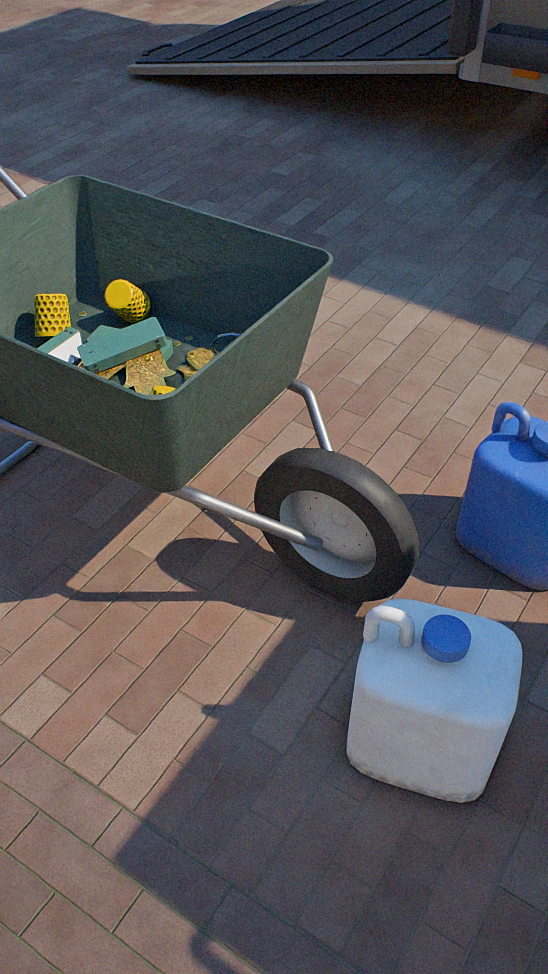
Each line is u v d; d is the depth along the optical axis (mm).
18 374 1297
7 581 1583
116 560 1622
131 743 1341
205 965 1107
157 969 1104
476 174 2920
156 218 1591
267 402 1478
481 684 1137
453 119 3293
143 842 1225
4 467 1792
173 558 1626
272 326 1313
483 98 3463
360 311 2275
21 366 1270
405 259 2483
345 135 3172
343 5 3898
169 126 3230
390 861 1207
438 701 1124
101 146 3087
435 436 1895
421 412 1958
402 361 2106
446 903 1166
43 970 1102
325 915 1154
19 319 1630
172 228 1581
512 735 1354
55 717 1374
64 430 1354
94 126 3227
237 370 1281
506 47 2568
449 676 1143
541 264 2464
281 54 3287
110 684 1420
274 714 1380
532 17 2598
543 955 1119
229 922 1146
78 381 1198
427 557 1631
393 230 2616
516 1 2596
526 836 1235
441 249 2528
